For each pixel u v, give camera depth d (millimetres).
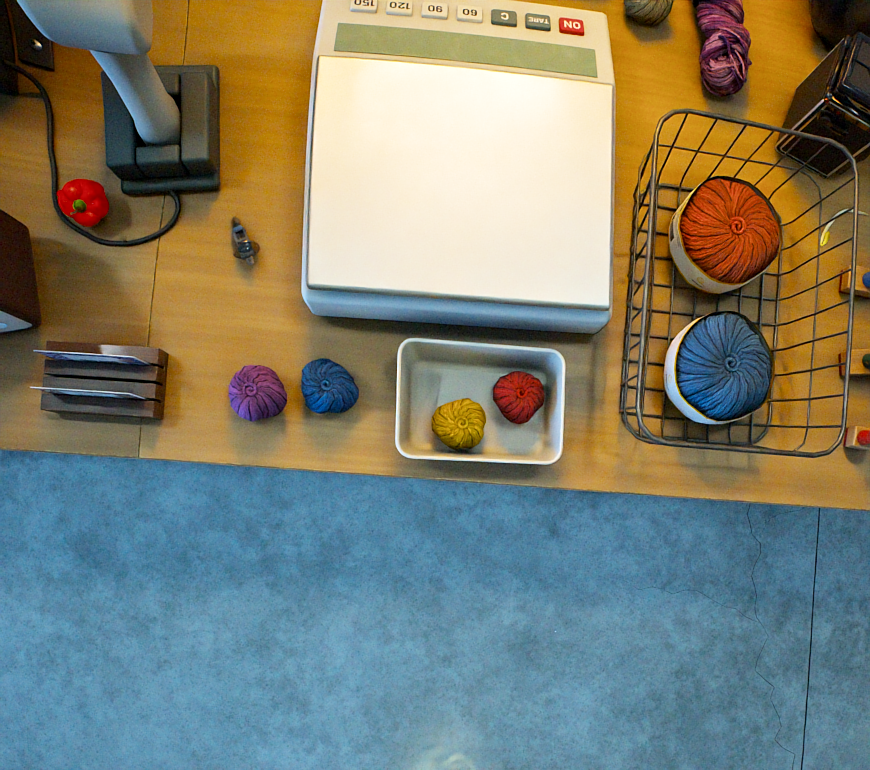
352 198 567
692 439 715
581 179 603
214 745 1473
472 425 633
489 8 633
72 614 1414
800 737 1735
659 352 711
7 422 596
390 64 571
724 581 1690
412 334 663
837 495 751
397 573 1541
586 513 1622
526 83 593
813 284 742
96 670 1425
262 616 1489
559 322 640
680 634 1671
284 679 1500
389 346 660
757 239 655
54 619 1407
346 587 1521
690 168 714
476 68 585
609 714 1639
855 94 610
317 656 1512
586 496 1621
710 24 675
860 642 1763
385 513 1535
